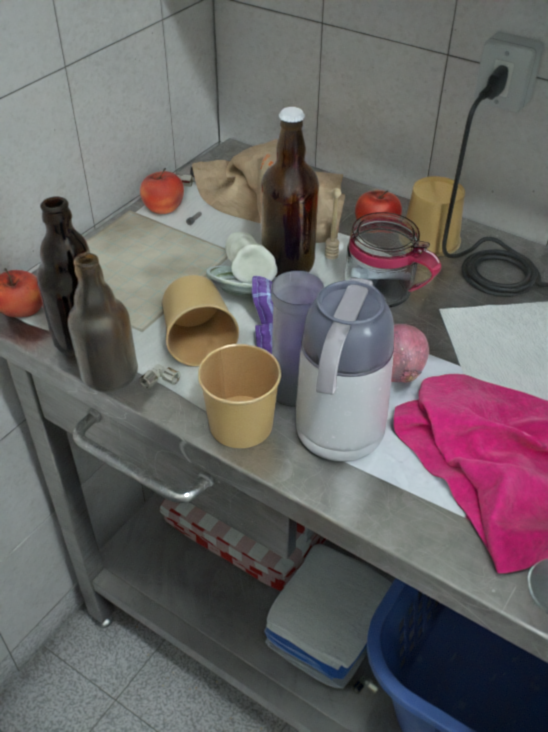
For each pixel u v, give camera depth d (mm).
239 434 850
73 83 1063
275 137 1331
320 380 730
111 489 1582
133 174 1246
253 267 1015
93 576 1486
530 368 962
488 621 749
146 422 907
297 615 1320
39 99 1024
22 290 989
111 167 1195
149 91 1199
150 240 1154
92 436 1097
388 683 1085
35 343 994
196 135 1345
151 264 1112
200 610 1444
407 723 1203
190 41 1233
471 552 776
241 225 1185
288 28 1191
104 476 1539
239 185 1209
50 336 1004
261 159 1184
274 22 1199
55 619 1600
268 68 1255
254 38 1237
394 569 789
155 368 939
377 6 1089
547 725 1294
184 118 1298
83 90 1083
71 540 1400
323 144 1282
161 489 954
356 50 1147
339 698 1328
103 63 1095
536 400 921
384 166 1239
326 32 1158
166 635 1423
